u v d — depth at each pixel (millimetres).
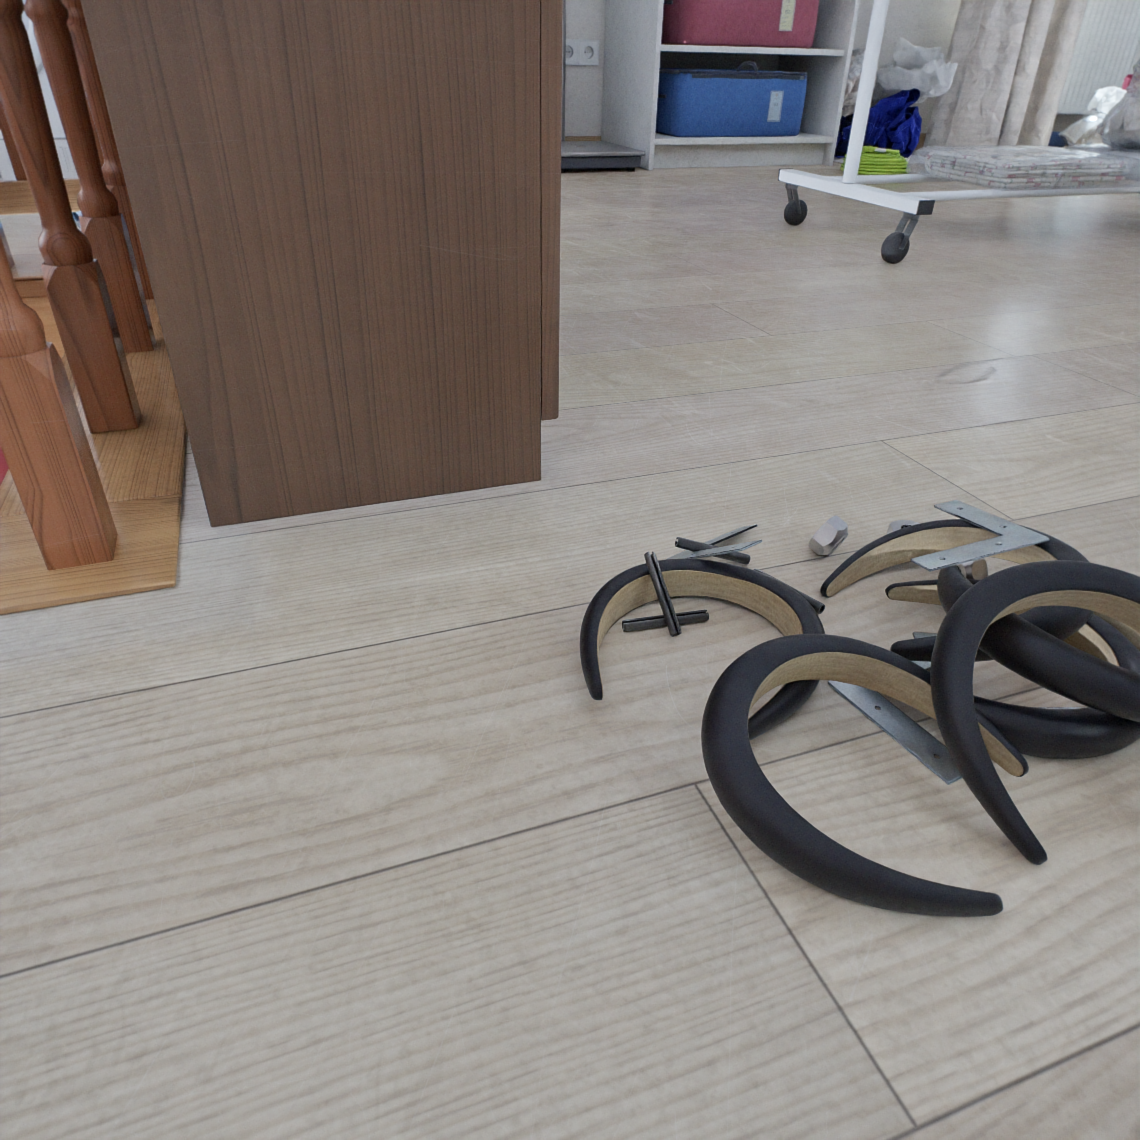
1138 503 787
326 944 384
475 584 644
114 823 440
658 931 393
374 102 592
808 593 643
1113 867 430
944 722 458
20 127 724
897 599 621
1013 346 1212
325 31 561
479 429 750
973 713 451
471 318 696
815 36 3111
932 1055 347
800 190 2569
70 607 606
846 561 649
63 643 570
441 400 724
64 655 559
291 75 566
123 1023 351
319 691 534
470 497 768
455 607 617
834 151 3142
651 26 2738
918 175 1988
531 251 685
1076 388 1061
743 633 597
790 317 1320
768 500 776
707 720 457
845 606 629
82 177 981
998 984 374
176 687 534
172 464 801
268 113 573
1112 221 2192
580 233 1888
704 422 937
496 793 464
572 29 3045
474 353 712
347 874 416
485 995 365
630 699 533
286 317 644
